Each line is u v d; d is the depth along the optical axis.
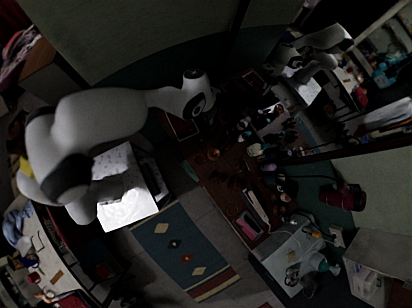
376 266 0.202
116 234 1.269
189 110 0.420
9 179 1.035
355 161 0.350
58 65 0.801
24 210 0.526
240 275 1.360
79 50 0.240
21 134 0.668
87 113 0.168
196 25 0.400
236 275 1.352
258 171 0.834
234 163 0.821
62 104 0.145
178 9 0.303
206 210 1.459
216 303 1.243
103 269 0.962
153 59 0.455
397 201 0.216
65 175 0.158
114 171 0.732
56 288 0.455
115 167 0.737
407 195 0.178
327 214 0.600
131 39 0.321
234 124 0.864
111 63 0.355
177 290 1.229
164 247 1.320
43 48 0.716
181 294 1.223
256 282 1.360
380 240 0.264
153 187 1.189
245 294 1.310
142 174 0.762
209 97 0.495
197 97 0.420
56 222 0.667
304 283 0.573
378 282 0.235
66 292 0.466
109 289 1.088
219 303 1.247
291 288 0.607
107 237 1.243
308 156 0.514
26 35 0.883
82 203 0.363
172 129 0.806
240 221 0.759
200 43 0.505
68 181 0.161
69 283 0.503
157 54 0.443
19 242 0.416
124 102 0.220
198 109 0.448
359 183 0.360
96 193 0.460
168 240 1.342
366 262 0.248
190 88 0.402
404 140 0.151
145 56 0.419
